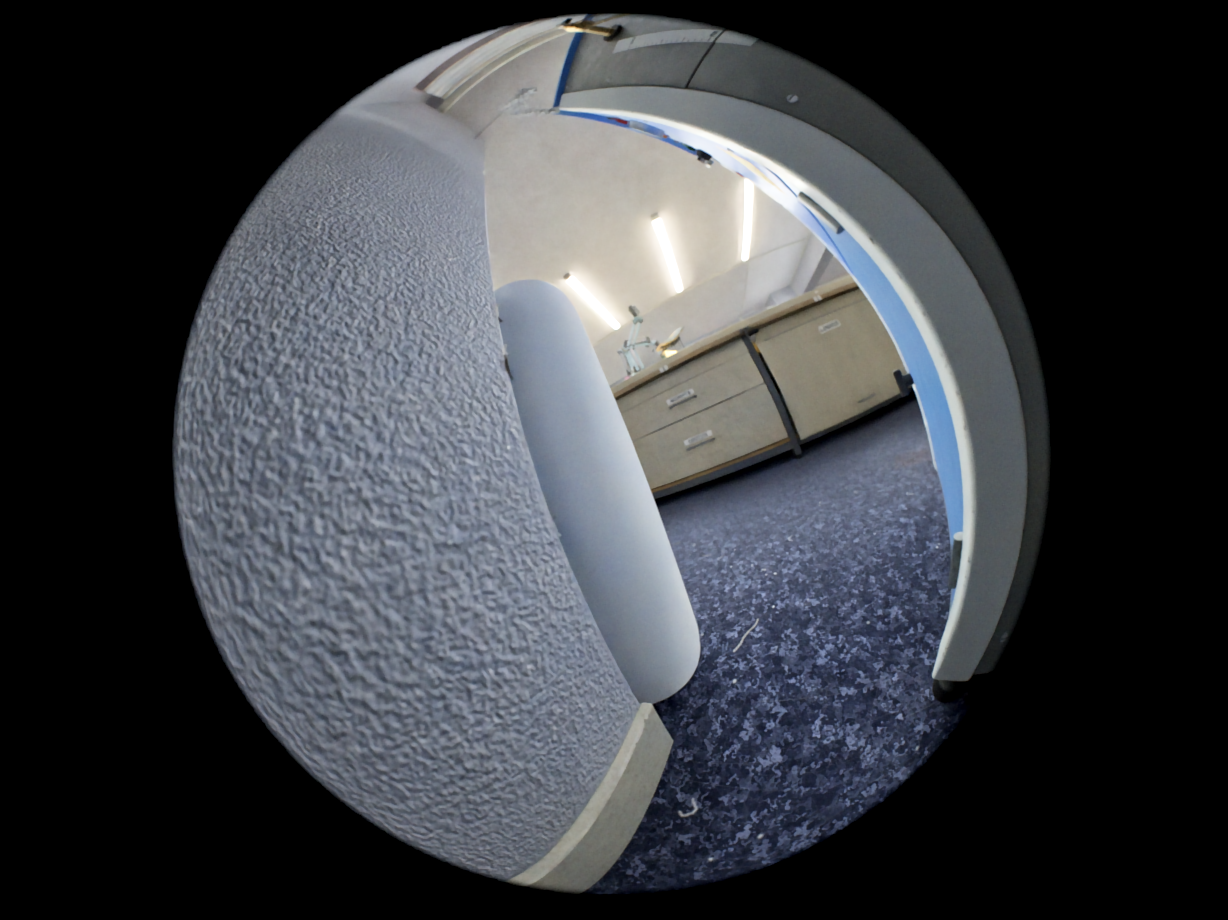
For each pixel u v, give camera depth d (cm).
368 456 5.5
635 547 18.5
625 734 8.5
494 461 11.1
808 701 7.7
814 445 96.3
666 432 121.9
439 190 10.6
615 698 10.0
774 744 5.7
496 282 147.9
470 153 19.2
